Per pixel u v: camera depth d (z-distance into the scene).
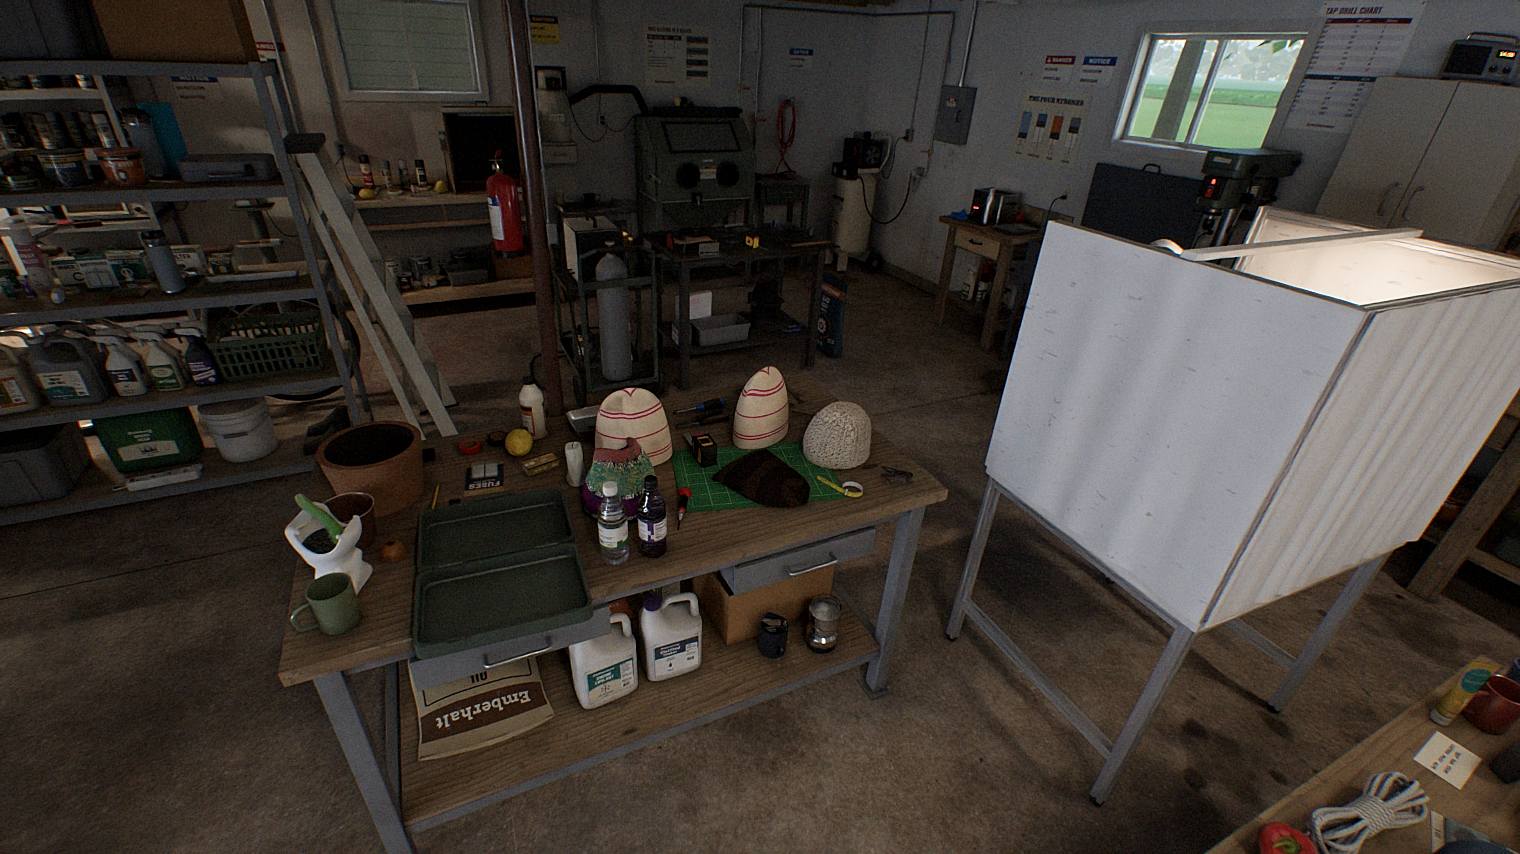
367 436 1.703
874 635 2.201
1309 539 1.534
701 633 1.975
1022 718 2.180
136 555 2.686
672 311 5.433
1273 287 1.268
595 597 1.455
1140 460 1.585
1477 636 2.580
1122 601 2.679
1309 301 1.217
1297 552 1.524
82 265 2.630
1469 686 1.303
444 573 1.406
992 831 1.853
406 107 4.898
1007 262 4.615
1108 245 1.575
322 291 2.844
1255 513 1.361
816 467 1.890
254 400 3.241
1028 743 2.100
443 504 1.674
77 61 2.218
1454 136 2.698
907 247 6.305
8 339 4.464
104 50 2.452
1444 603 2.740
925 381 4.448
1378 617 2.654
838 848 1.798
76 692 2.123
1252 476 1.353
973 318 5.555
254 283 2.770
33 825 1.757
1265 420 1.316
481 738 1.717
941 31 5.419
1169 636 2.522
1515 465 2.434
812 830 1.837
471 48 4.964
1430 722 1.356
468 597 1.376
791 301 5.767
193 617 2.414
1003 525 3.095
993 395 4.303
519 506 1.655
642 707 1.903
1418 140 2.801
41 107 4.090
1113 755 1.834
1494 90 2.562
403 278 4.978
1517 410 2.356
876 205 6.616
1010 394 1.946
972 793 1.948
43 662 2.217
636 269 6.268
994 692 2.267
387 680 1.966
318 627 1.283
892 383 4.400
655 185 5.368
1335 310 1.181
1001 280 4.693
